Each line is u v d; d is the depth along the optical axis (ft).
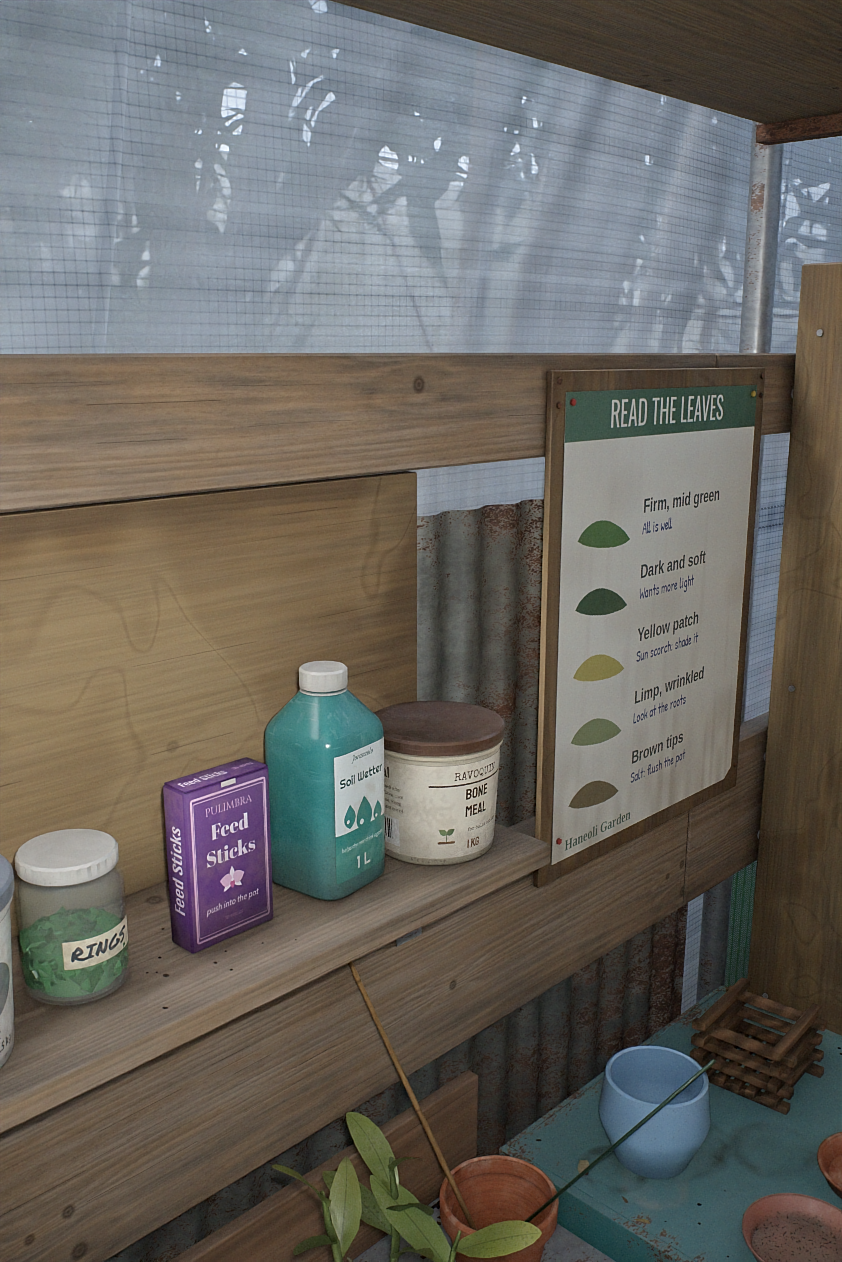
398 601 3.940
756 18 3.103
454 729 3.521
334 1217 3.387
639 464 4.776
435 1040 4.507
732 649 5.619
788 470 5.729
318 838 3.221
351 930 3.112
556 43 3.371
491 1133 5.516
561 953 5.050
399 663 3.995
